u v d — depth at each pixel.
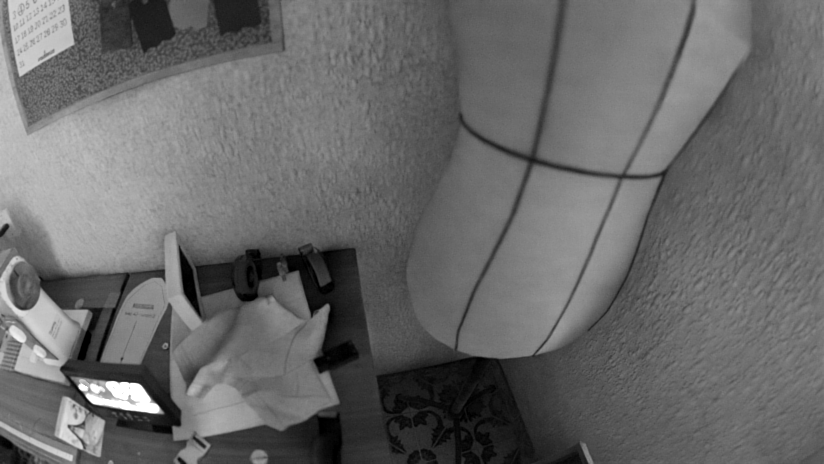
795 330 0.156
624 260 0.322
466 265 0.339
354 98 0.446
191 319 0.410
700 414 0.292
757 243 0.230
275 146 0.465
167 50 0.313
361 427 0.355
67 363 0.236
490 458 0.887
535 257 0.302
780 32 0.124
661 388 0.391
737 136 0.243
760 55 0.169
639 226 0.298
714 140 0.284
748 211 0.243
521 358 0.941
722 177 0.281
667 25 0.132
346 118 0.464
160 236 0.512
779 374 0.166
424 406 1.052
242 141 0.445
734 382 0.242
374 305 0.781
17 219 0.355
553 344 0.407
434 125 0.502
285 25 0.352
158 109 0.369
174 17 0.285
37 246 0.417
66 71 0.256
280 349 0.427
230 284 0.524
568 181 0.249
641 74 0.165
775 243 0.200
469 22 0.208
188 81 0.360
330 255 0.591
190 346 0.399
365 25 0.377
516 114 0.228
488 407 1.041
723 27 0.117
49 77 0.243
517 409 0.957
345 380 0.406
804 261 0.153
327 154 0.496
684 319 0.360
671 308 0.390
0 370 0.233
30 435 0.184
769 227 0.209
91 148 0.359
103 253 0.494
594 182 0.246
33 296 0.267
